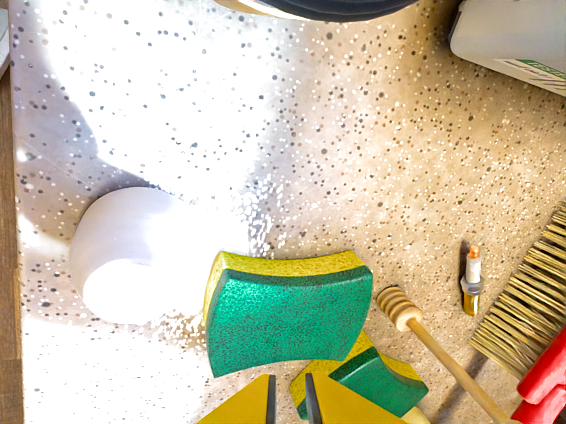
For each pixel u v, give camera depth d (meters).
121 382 0.204
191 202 0.168
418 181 0.205
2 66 0.717
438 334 0.283
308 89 0.160
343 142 0.178
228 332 0.176
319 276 0.187
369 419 0.075
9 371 1.187
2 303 1.074
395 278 0.237
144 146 0.150
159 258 0.123
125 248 0.120
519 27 0.120
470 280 0.246
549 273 0.273
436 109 0.186
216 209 0.173
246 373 0.234
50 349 0.180
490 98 0.194
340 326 0.200
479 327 0.297
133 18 0.129
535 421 0.257
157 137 0.150
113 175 0.151
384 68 0.167
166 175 0.158
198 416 0.239
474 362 0.322
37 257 0.157
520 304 0.290
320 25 0.150
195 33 0.137
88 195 0.152
